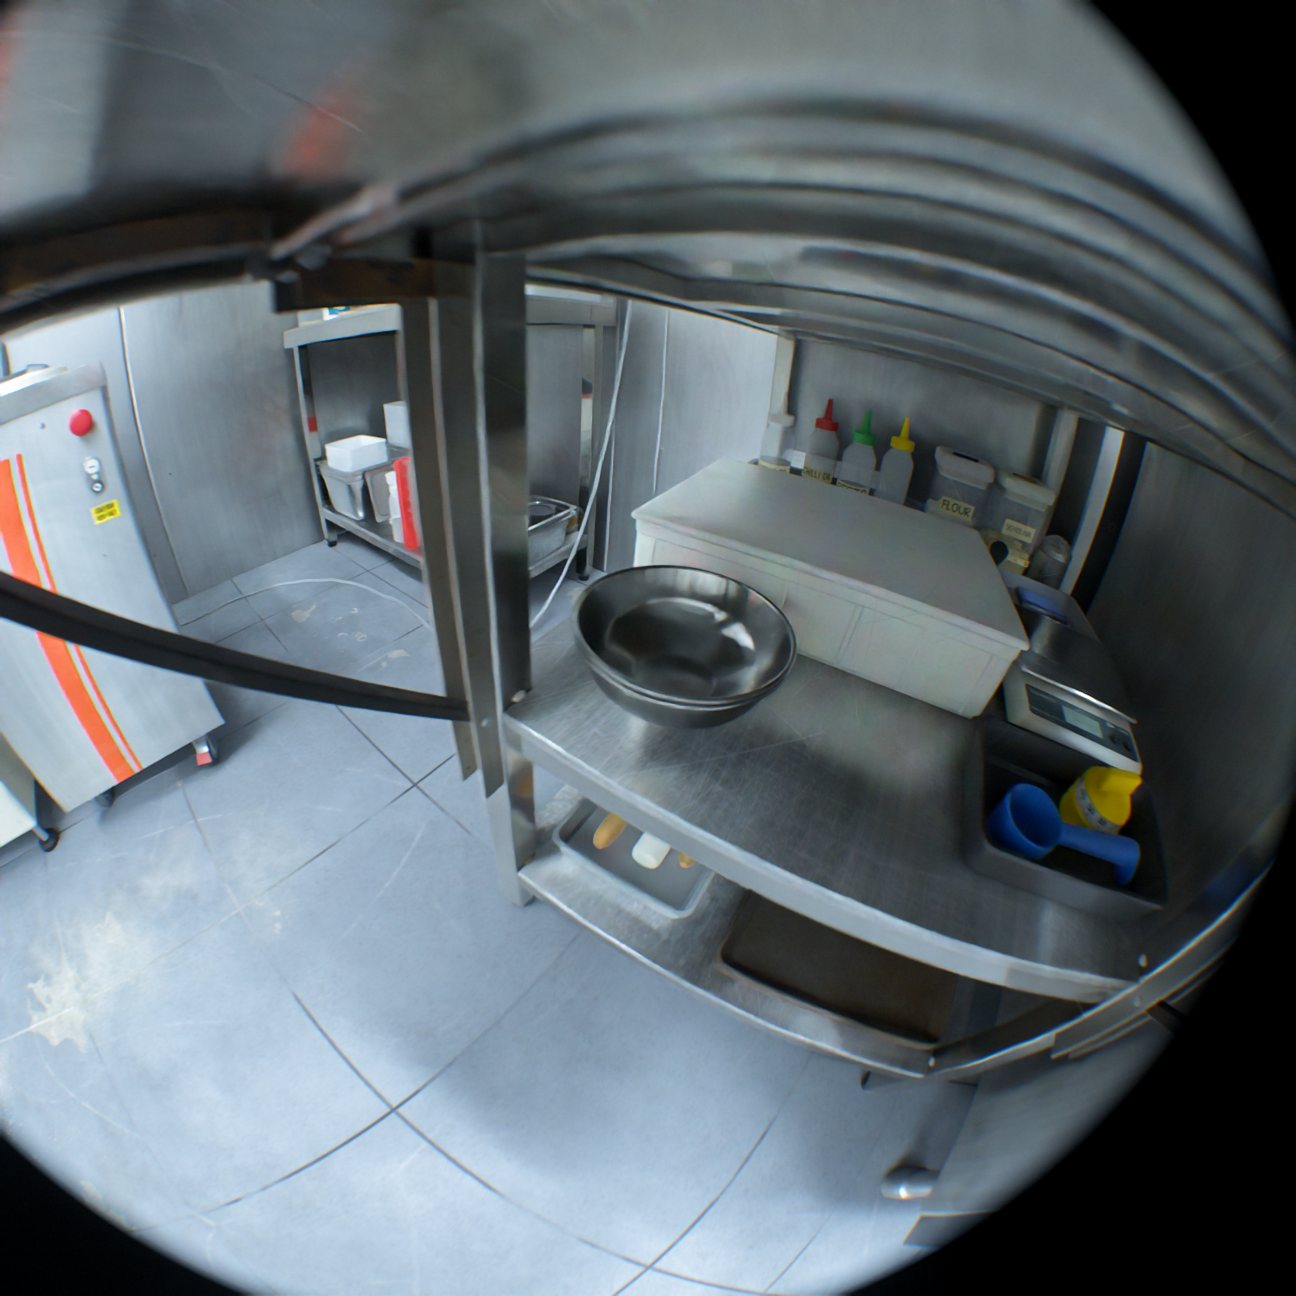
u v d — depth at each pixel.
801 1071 0.304
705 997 0.350
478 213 0.180
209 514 1.336
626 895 0.467
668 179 0.127
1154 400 0.126
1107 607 0.365
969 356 0.409
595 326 1.090
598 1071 0.358
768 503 0.490
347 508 1.485
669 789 0.283
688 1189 0.176
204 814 0.662
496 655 0.323
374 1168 0.199
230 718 0.894
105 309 0.116
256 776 0.766
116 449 0.537
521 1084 0.342
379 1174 0.192
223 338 1.170
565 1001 0.454
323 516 1.625
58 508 0.426
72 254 0.074
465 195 0.095
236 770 0.770
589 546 1.412
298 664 1.085
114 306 0.118
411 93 0.066
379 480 1.451
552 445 1.457
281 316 1.298
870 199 0.096
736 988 0.344
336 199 0.095
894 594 0.315
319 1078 0.307
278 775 0.777
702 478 0.564
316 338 1.162
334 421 1.620
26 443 0.357
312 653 1.127
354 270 0.158
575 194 0.153
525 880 0.495
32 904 0.341
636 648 0.392
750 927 0.397
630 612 0.408
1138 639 0.266
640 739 0.324
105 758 0.545
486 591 0.296
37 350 0.684
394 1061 0.355
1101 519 0.422
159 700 0.629
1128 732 0.183
